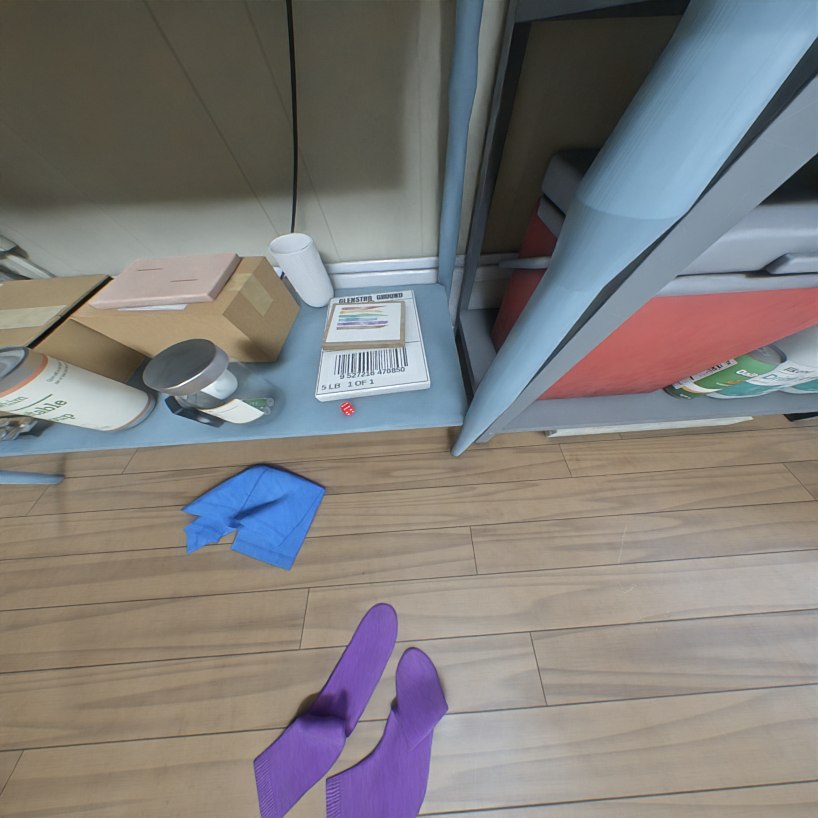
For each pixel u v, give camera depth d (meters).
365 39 0.230
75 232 0.368
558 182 0.230
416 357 0.315
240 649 0.316
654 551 0.364
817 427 0.468
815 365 0.295
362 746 0.270
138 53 0.229
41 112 0.258
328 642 0.318
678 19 0.231
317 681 0.298
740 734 0.268
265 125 0.278
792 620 0.317
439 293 0.426
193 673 0.305
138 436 0.282
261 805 0.249
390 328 0.331
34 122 0.264
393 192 0.347
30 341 0.249
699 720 0.274
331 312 0.355
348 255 0.432
